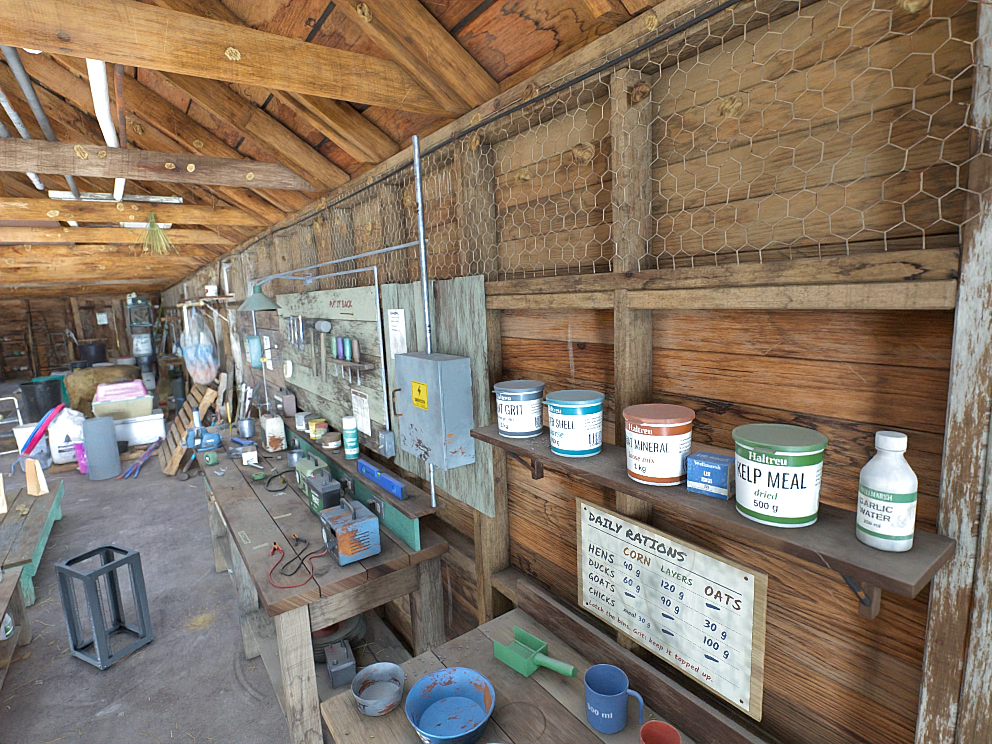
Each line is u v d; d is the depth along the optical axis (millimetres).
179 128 2631
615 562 1210
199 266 6946
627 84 1042
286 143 2280
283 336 3562
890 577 611
